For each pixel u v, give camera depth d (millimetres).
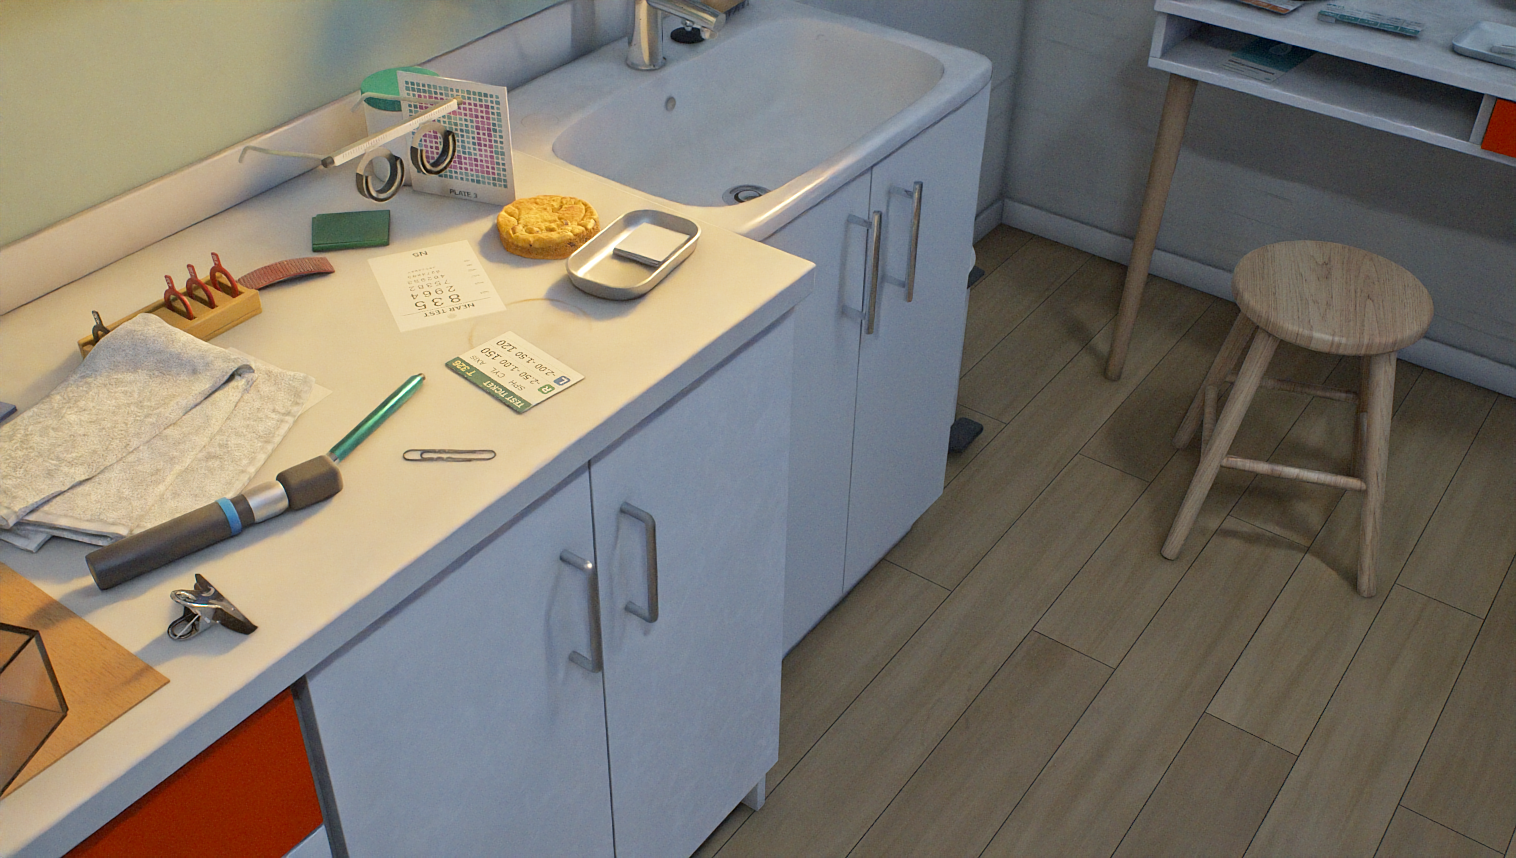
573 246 1480
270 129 1558
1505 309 2744
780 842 1963
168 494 1164
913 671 2213
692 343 1362
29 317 1374
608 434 1283
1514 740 2129
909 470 2229
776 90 2076
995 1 2894
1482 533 2491
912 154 1848
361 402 1279
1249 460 2325
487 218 1538
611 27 1969
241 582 1098
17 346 1336
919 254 1974
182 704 1003
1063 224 3207
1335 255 2329
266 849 1139
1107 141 3060
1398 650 2268
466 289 1424
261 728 1083
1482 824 2009
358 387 1297
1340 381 2838
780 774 2054
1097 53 2977
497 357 1334
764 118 2067
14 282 1372
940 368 2182
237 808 1094
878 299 1921
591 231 1492
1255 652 2259
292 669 1057
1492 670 2239
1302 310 2199
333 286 1427
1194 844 1974
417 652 1205
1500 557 2443
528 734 1396
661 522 1456
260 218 1529
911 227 1835
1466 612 2338
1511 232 2670
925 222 1953
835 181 1685
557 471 1239
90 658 1031
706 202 1903
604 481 1343
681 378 1348
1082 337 2941
